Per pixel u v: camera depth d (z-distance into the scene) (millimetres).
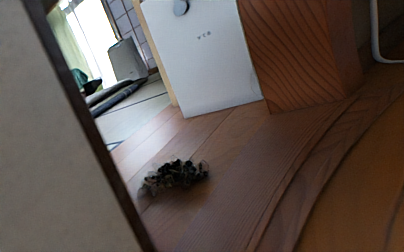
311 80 785
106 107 2768
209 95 1124
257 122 854
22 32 210
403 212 445
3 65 197
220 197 588
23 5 213
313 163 577
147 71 4096
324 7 734
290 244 424
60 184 214
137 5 1421
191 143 943
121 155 1190
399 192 476
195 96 1163
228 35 994
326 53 757
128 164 1045
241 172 638
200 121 1108
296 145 651
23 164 197
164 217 622
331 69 764
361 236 421
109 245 236
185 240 518
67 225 213
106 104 2780
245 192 566
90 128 238
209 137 917
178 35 1097
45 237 200
